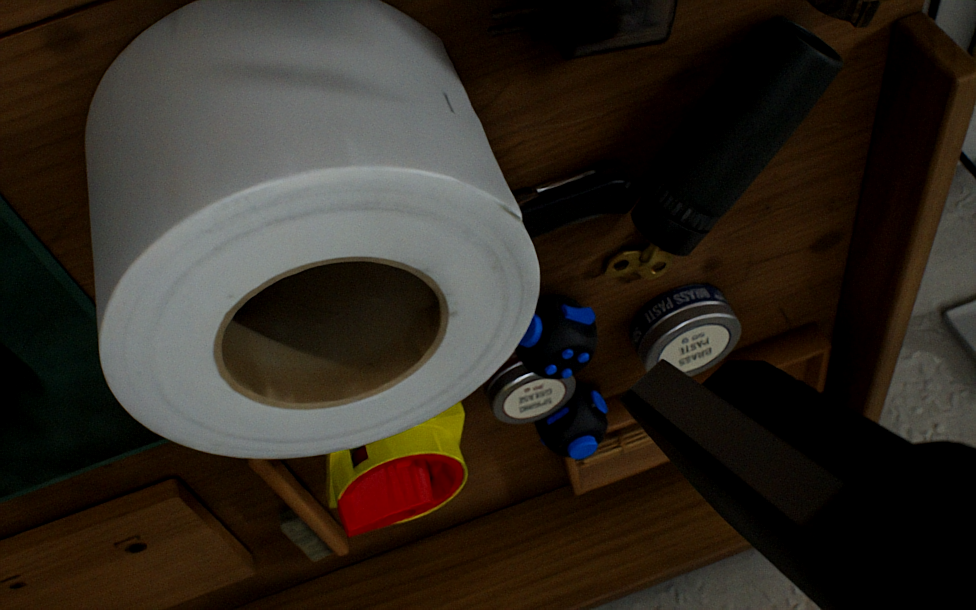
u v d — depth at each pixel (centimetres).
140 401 33.2
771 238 56.0
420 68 34.4
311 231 29.6
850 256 59.3
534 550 69.0
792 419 9.2
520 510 71.0
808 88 41.7
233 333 35.9
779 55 41.4
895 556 6.6
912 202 49.8
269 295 39.4
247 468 57.7
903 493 6.7
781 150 50.3
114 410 49.7
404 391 37.4
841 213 56.2
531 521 70.3
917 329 76.9
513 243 32.9
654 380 10.5
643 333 56.9
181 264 29.0
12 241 39.7
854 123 50.5
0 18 32.8
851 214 56.6
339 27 33.5
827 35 45.1
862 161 53.1
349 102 30.5
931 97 44.7
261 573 68.1
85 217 40.1
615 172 46.3
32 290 42.0
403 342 37.3
